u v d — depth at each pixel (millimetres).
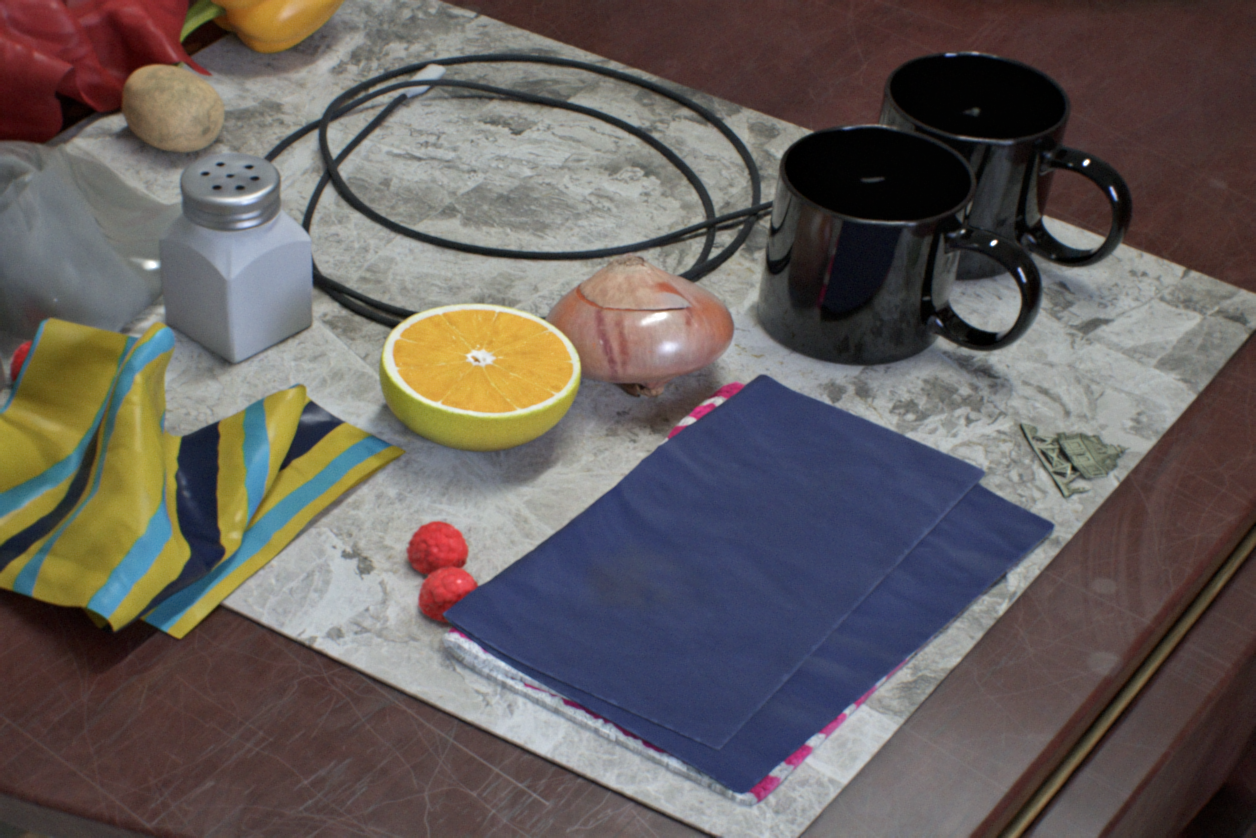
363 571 992
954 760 937
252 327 1074
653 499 1017
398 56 1275
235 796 903
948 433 1076
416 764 921
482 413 1005
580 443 1057
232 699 939
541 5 1325
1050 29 1339
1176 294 1161
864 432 1060
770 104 1265
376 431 1056
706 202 1187
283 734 928
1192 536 1039
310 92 1246
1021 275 1054
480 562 1000
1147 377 1113
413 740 930
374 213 1165
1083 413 1091
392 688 949
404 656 959
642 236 1170
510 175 1201
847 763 930
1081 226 1201
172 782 906
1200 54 1330
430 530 983
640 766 923
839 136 1093
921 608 988
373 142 1216
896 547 1007
